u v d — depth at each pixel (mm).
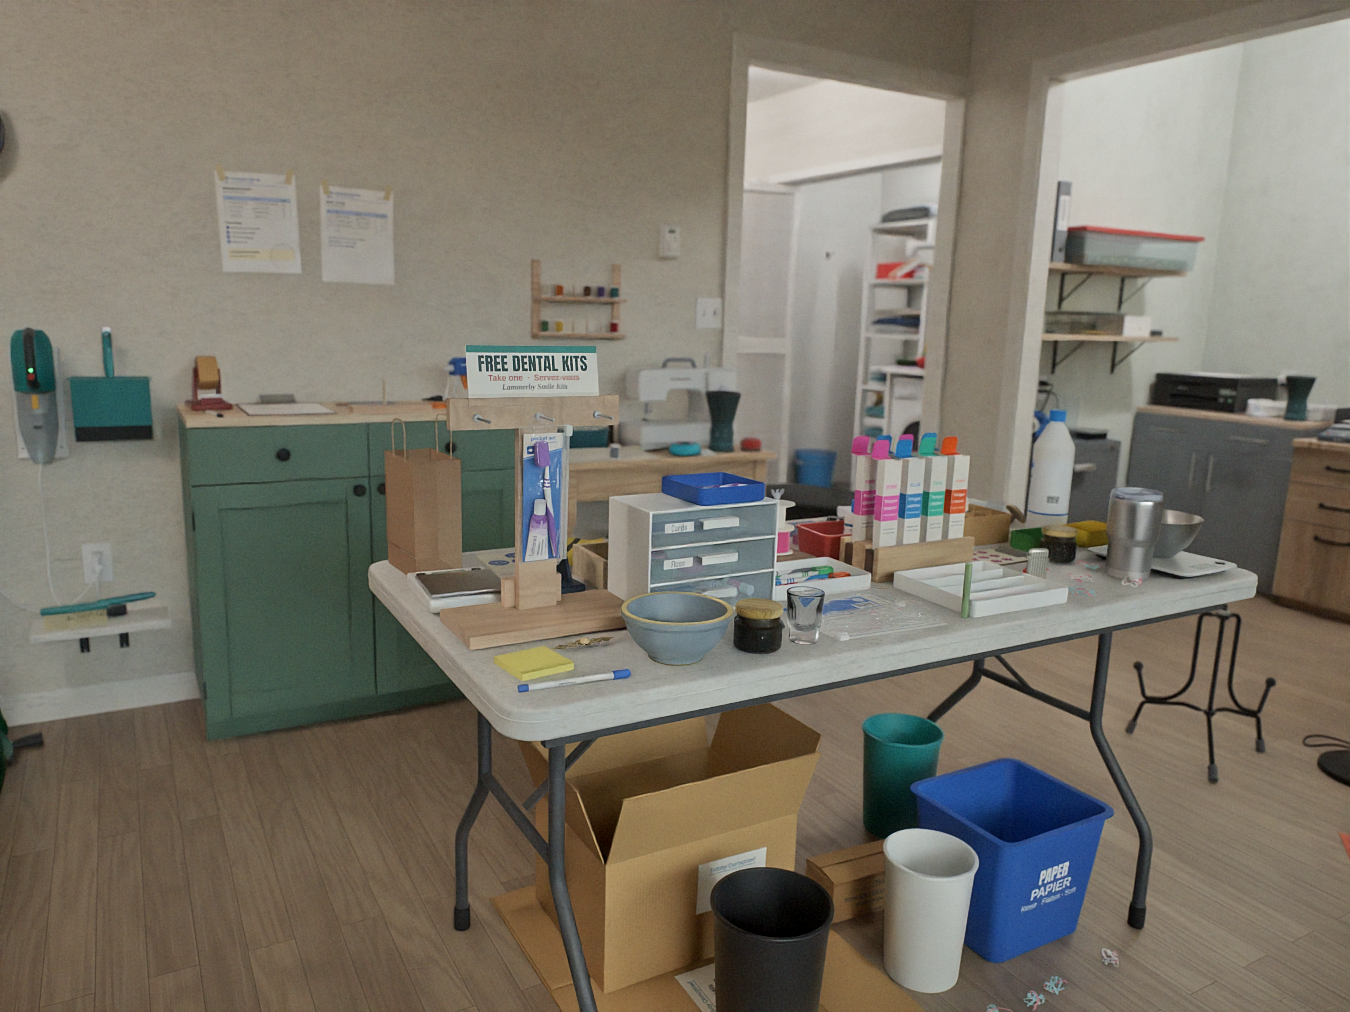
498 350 1371
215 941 1851
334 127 2881
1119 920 1994
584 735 1216
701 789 1674
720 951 1543
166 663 2927
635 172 3375
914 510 1745
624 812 1608
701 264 3568
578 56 3201
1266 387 4664
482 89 3070
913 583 1637
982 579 1718
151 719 2819
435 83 2998
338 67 2857
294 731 2766
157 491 2830
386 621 2803
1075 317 4322
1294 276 4704
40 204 2569
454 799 2409
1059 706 2095
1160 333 4624
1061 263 4130
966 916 1760
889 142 5455
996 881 1797
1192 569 1797
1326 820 2425
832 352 6943
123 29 2587
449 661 1316
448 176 3068
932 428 4319
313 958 1810
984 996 1758
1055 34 3641
